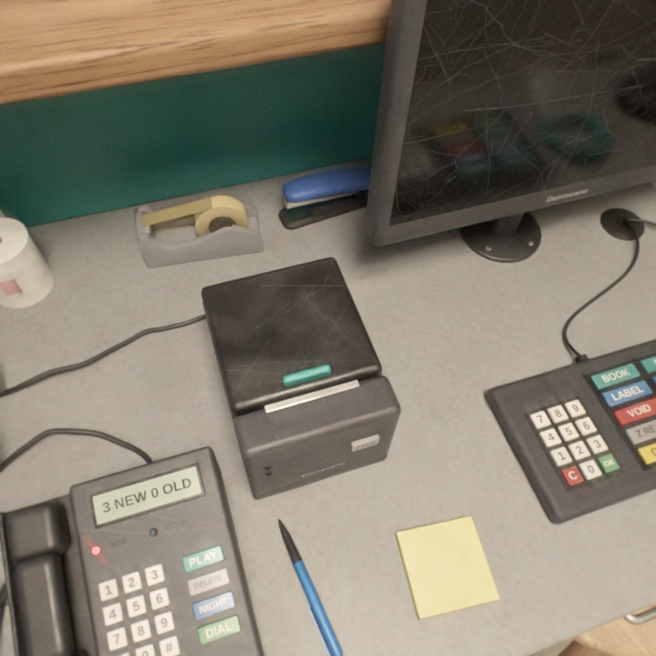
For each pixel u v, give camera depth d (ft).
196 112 2.291
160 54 1.346
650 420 1.977
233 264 2.400
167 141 2.358
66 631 1.484
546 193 1.993
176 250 2.312
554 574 1.772
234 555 1.627
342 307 1.788
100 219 2.514
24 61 1.276
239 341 1.709
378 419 1.602
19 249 2.077
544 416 1.962
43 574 1.512
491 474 1.939
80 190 2.417
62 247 2.422
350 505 1.869
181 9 1.406
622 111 1.764
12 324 2.207
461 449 1.985
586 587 1.754
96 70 1.329
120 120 2.215
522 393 2.022
